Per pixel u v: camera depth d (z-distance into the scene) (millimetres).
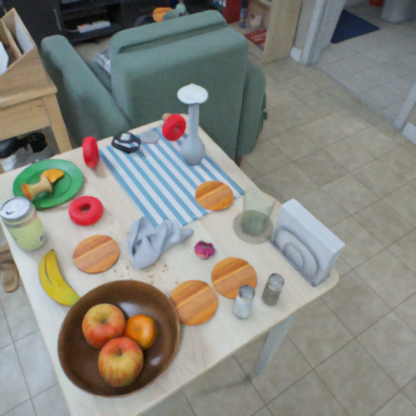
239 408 1329
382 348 1491
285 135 2313
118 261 838
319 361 1447
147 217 918
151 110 1413
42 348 1429
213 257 857
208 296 786
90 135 1507
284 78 2730
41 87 1146
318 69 2830
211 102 1560
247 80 1622
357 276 1697
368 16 3487
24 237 795
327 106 2532
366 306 1604
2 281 1578
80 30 2819
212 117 1619
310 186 2044
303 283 825
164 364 672
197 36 1444
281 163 2150
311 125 2390
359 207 1964
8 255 1666
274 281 727
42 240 836
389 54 3039
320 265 776
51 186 925
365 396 1374
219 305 782
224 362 1428
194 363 705
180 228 904
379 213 1944
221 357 715
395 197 2022
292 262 853
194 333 742
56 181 976
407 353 1483
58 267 821
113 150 1066
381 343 1504
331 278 836
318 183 2062
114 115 1398
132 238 848
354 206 1966
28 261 827
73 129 1826
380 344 1501
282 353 1460
